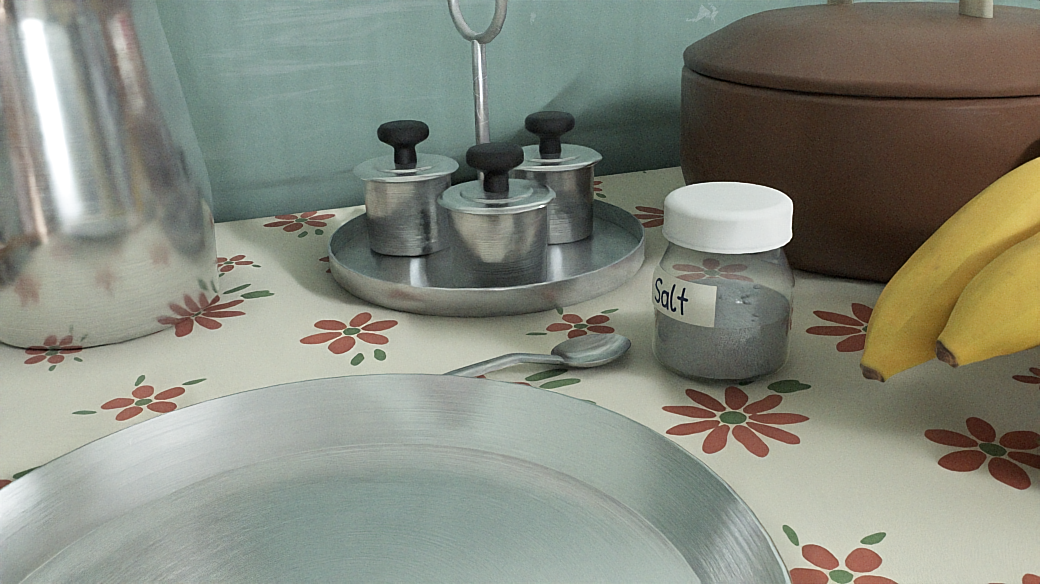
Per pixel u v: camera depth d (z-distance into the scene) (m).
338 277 0.504
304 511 0.311
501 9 0.477
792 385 0.388
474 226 0.465
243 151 0.635
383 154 0.669
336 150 0.656
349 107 0.649
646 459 0.309
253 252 0.569
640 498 0.306
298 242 0.585
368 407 0.353
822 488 0.318
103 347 0.445
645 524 0.299
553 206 0.543
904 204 0.457
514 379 0.401
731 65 0.497
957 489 0.315
